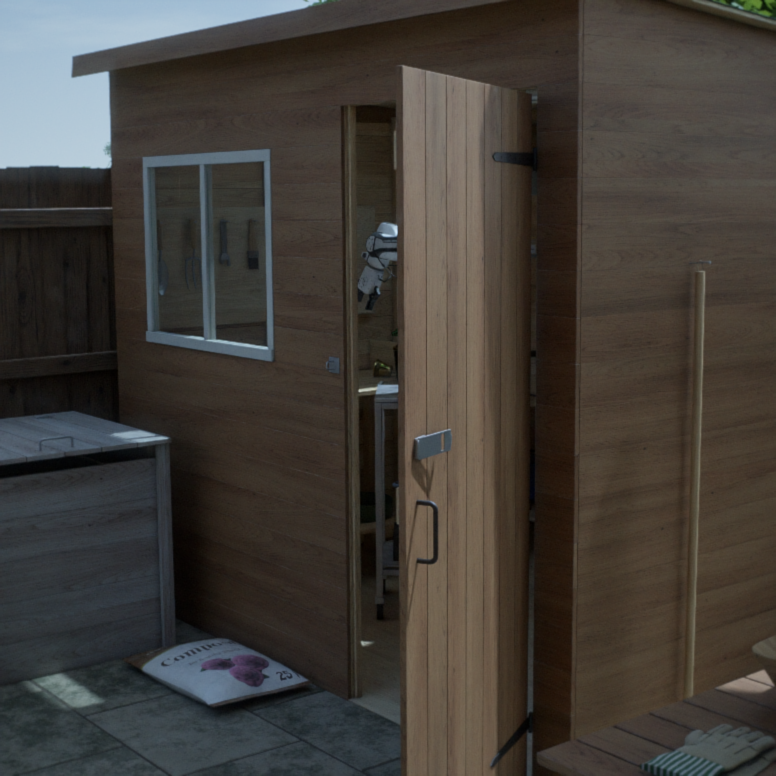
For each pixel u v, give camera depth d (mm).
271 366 4635
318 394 4427
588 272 3485
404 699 2913
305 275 4423
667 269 3676
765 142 3887
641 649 3778
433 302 2940
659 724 2347
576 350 3488
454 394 3085
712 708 2417
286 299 4524
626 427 3639
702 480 3867
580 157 3423
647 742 2269
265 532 4766
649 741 2283
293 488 4597
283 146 4455
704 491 3878
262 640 4851
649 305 3645
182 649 4720
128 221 5365
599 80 3437
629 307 3596
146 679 4672
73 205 5495
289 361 4544
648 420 3692
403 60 3926
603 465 3598
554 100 3464
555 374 3554
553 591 3636
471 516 3231
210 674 4458
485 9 3634
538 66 3497
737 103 3790
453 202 3021
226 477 4943
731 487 3955
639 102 3538
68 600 4728
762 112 3864
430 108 2870
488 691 3414
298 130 4379
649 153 3583
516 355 3487
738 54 3771
